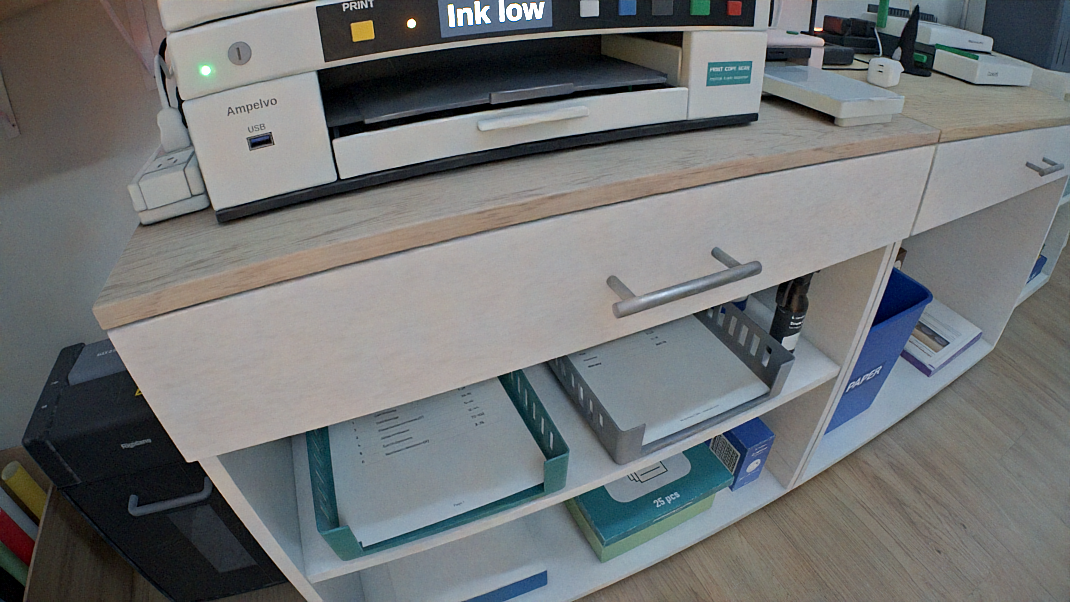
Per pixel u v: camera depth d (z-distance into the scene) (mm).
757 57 397
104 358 600
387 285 307
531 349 380
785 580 762
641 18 342
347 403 340
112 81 542
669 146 388
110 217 627
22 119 501
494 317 352
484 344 360
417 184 342
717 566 801
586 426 614
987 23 920
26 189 546
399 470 559
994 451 906
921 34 794
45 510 551
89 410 521
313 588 466
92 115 550
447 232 305
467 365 364
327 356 315
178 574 677
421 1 284
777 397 632
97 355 607
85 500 542
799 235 440
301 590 460
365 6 272
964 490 843
